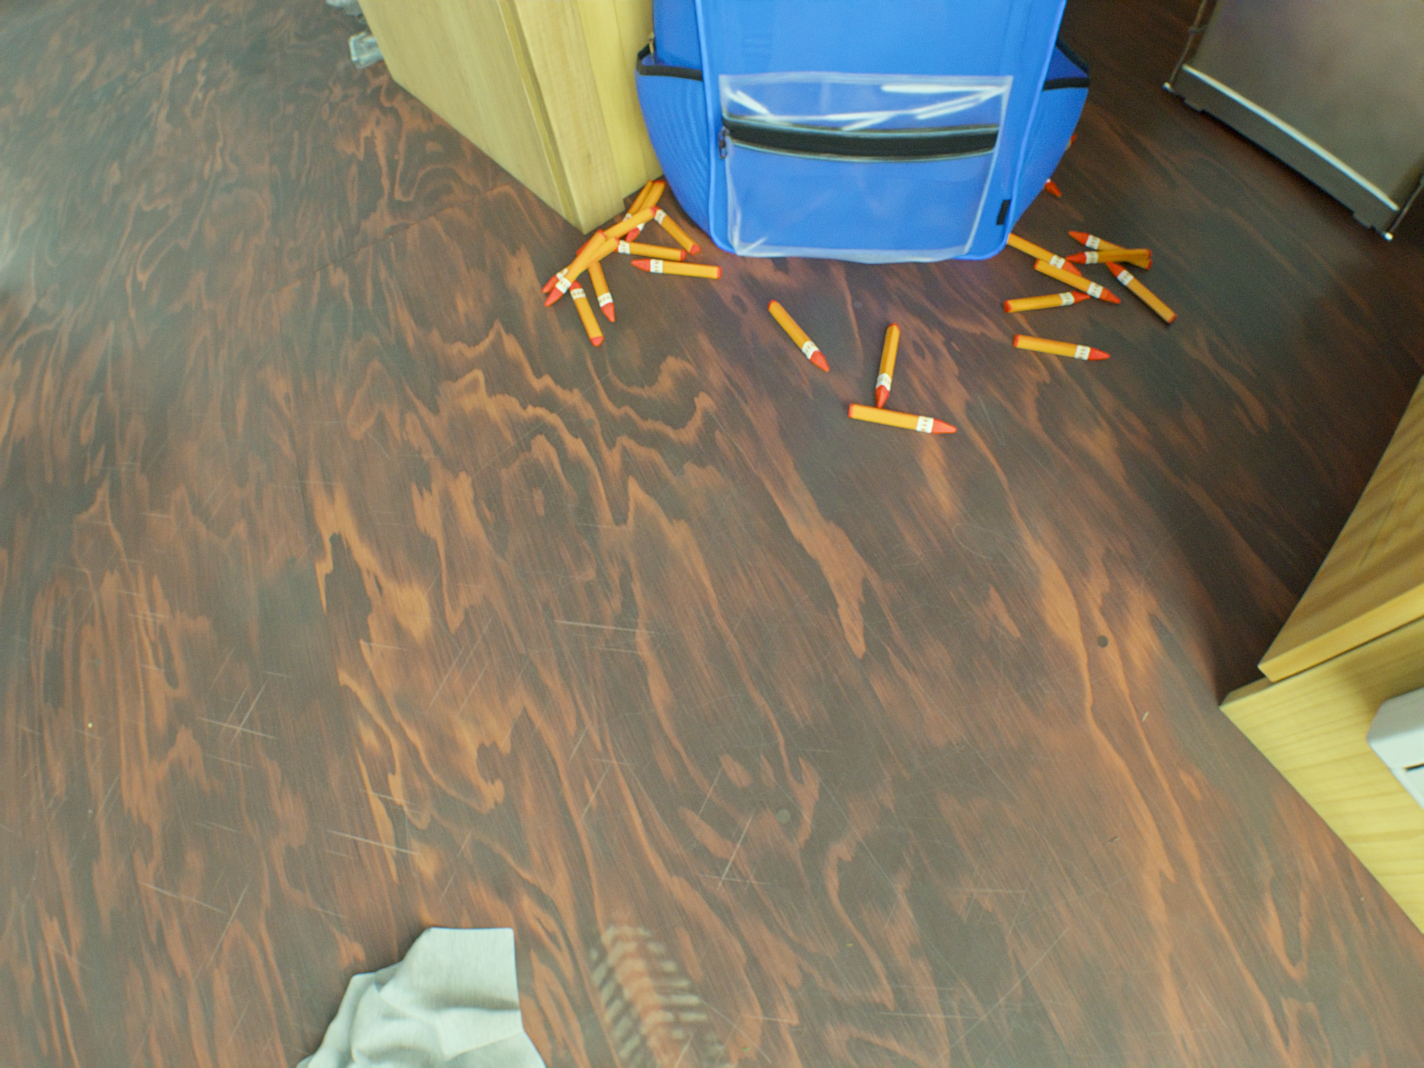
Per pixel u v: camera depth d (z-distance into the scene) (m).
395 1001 0.447
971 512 0.609
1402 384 0.627
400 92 0.990
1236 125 0.788
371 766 0.557
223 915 0.507
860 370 0.680
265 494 0.683
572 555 0.623
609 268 0.766
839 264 0.741
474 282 0.778
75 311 0.871
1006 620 0.566
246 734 0.575
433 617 0.609
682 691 0.566
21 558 0.685
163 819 0.545
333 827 0.537
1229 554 0.569
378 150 0.923
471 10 0.609
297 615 0.621
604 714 0.563
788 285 0.733
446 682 0.584
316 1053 0.444
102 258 0.920
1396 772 0.329
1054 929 0.463
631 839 0.520
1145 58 0.900
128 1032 0.460
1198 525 0.584
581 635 0.592
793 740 0.542
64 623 0.641
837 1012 0.455
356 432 0.703
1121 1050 0.418
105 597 0.650
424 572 0.629
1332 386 0.633
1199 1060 0.404
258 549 0.655
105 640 0.628
